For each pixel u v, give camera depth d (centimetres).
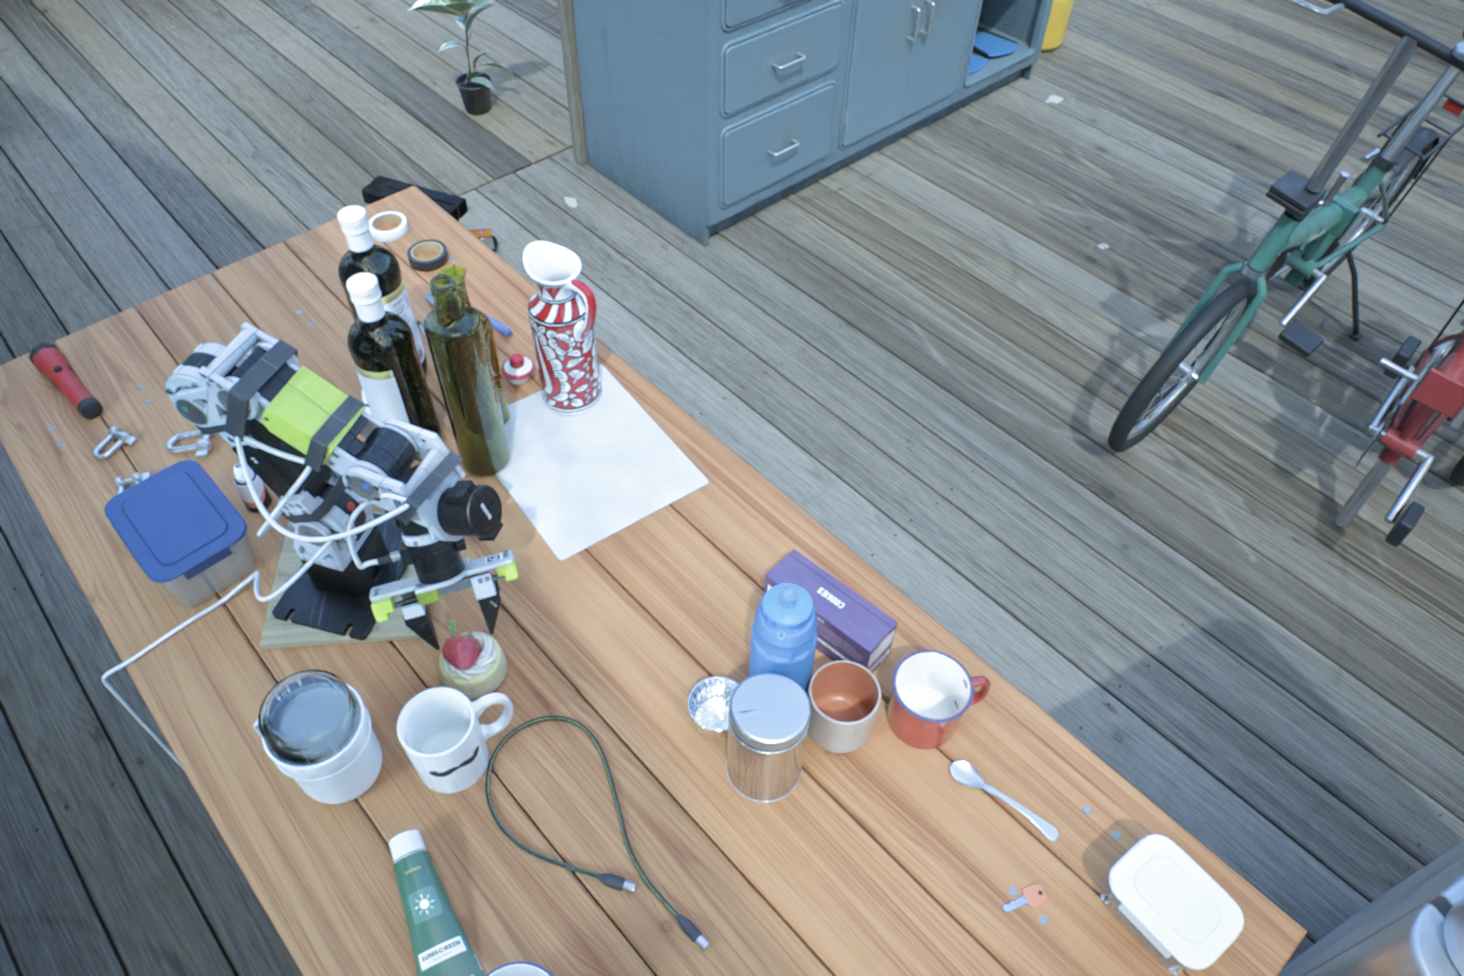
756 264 295.9
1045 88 369.0
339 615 122.8
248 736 114.3
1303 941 174.2
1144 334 279.7
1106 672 209.1
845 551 133.6
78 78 361.6
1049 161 336.4
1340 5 177.8
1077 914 103.5
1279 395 265.0
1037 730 117.2
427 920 99.5
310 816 108.5
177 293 165.2
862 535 231.3
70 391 145.7
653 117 286.1
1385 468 222.8
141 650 121.2
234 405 99.2
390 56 374.3
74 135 336.2
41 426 145.1
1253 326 283.1
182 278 286.8
